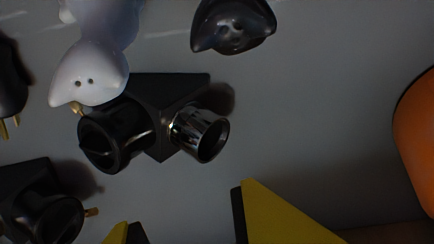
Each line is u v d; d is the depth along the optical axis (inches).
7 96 15.74
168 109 16.09
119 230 4.02
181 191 19.65
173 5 15.96
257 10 11.35
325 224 20.92
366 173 19.71
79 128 16.21
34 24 16.01
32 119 17.71
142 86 16.58
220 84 17.43
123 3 13.86
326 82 17.62
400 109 17.85
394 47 17.10
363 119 18.47
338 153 19.16
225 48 11.88
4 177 18.17
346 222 20.93
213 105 17.83
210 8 11.61
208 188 19.65
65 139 18.19
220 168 19.21
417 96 17.28
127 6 13.94
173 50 16.71
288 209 3.51
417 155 16.63
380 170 19.68
